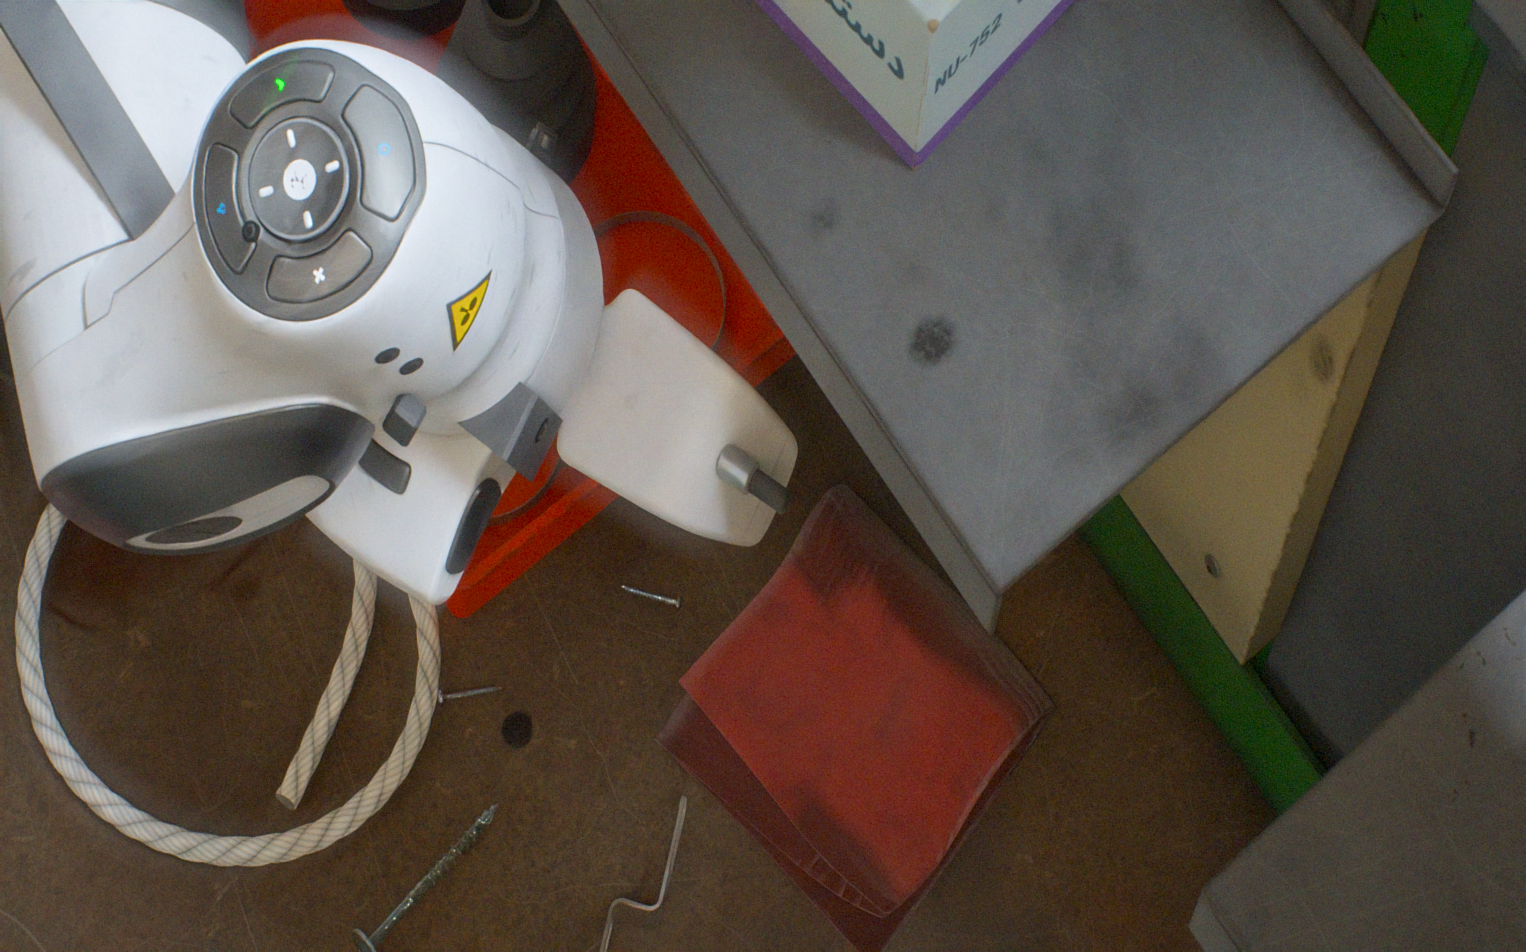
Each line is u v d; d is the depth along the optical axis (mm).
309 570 1444
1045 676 1438
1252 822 1412
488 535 1451
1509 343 1101
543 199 982
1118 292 1007
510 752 1411
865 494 1473
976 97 1029
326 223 871
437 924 1376
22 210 935
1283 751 1377
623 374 1055
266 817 1393
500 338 951
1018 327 1000
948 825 1393
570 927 1378
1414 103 1079
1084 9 1052
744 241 1020
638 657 1433
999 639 1431
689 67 1036
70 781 1387
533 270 967
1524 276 1074
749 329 1503
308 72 879
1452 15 1036
